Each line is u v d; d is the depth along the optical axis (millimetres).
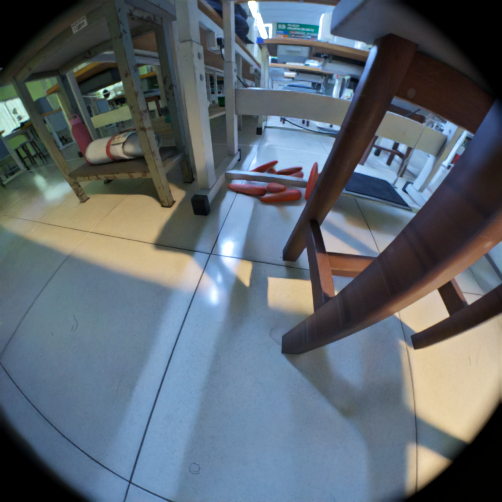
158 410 204
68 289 343
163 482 128
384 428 164
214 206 559
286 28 5232
